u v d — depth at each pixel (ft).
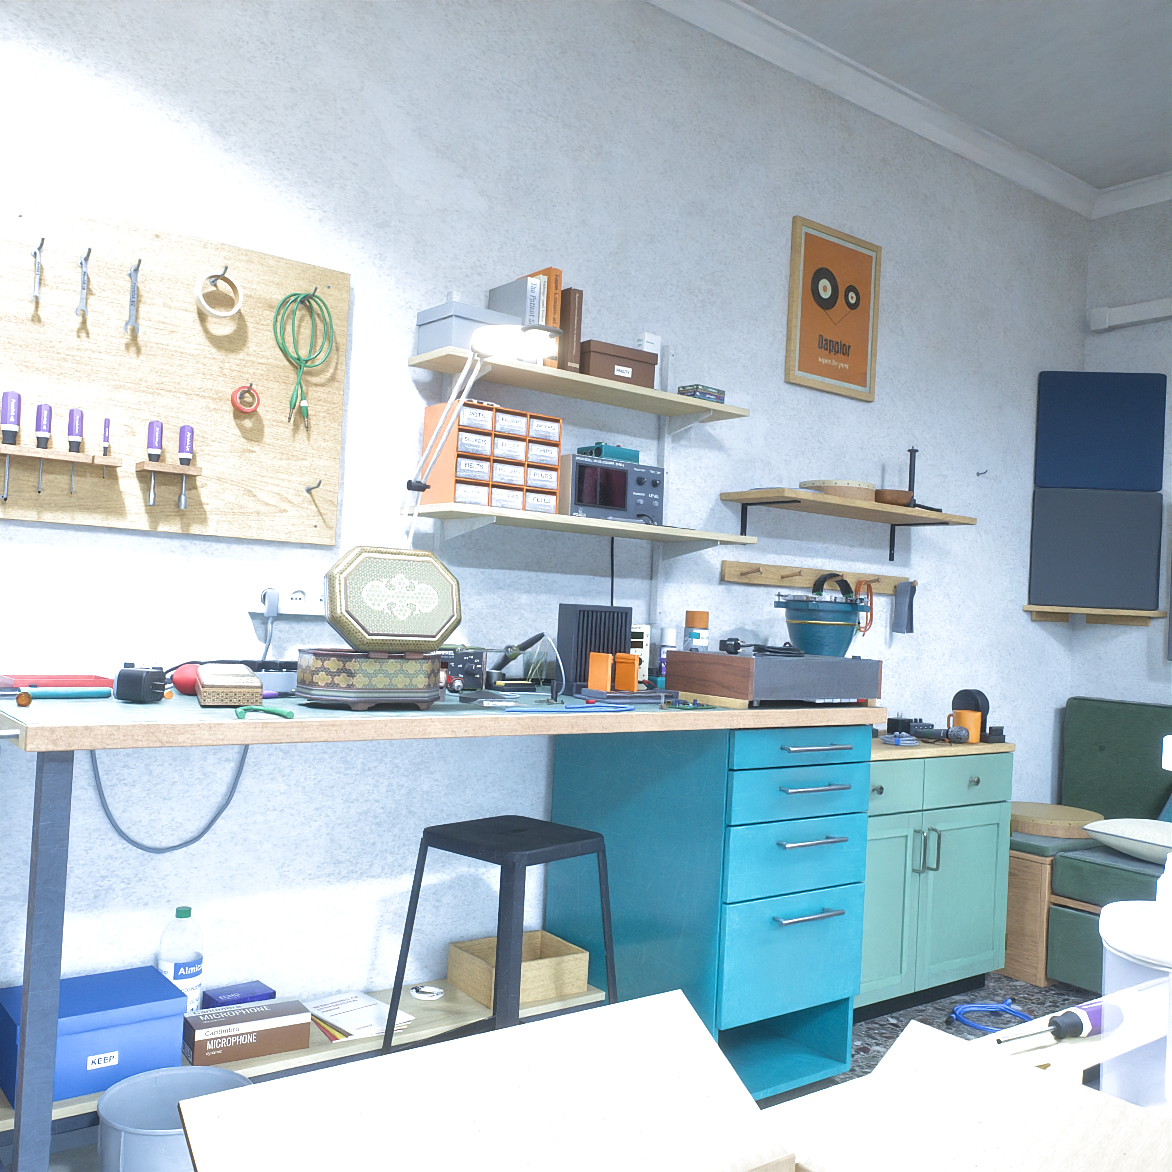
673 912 7.971
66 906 7.083
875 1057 9.274
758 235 10.778
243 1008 7.178
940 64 11.197
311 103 7.999
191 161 7.490
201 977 7.305
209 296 7.478
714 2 10.149
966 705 11.284
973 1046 1.606
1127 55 10.839
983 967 10.896
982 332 13.061
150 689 5.956
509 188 9.034
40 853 4.993
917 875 10.232
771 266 10.894
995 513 13.276
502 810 9.081
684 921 7.877
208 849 7.627
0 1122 5.995
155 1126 6.226
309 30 7.981
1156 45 10.629
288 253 7.911
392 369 8.420
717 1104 1.574
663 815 8.109
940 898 10.495
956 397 12.769
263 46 7.778
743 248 10.658
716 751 7.717
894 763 10.002
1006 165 13.164
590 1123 1.464
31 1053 4.982
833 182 11.429
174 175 7.423
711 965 7.644
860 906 8.425
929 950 10.359
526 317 8.362
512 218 9.056
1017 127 12.507
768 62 10.802
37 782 5.050
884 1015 10.275
